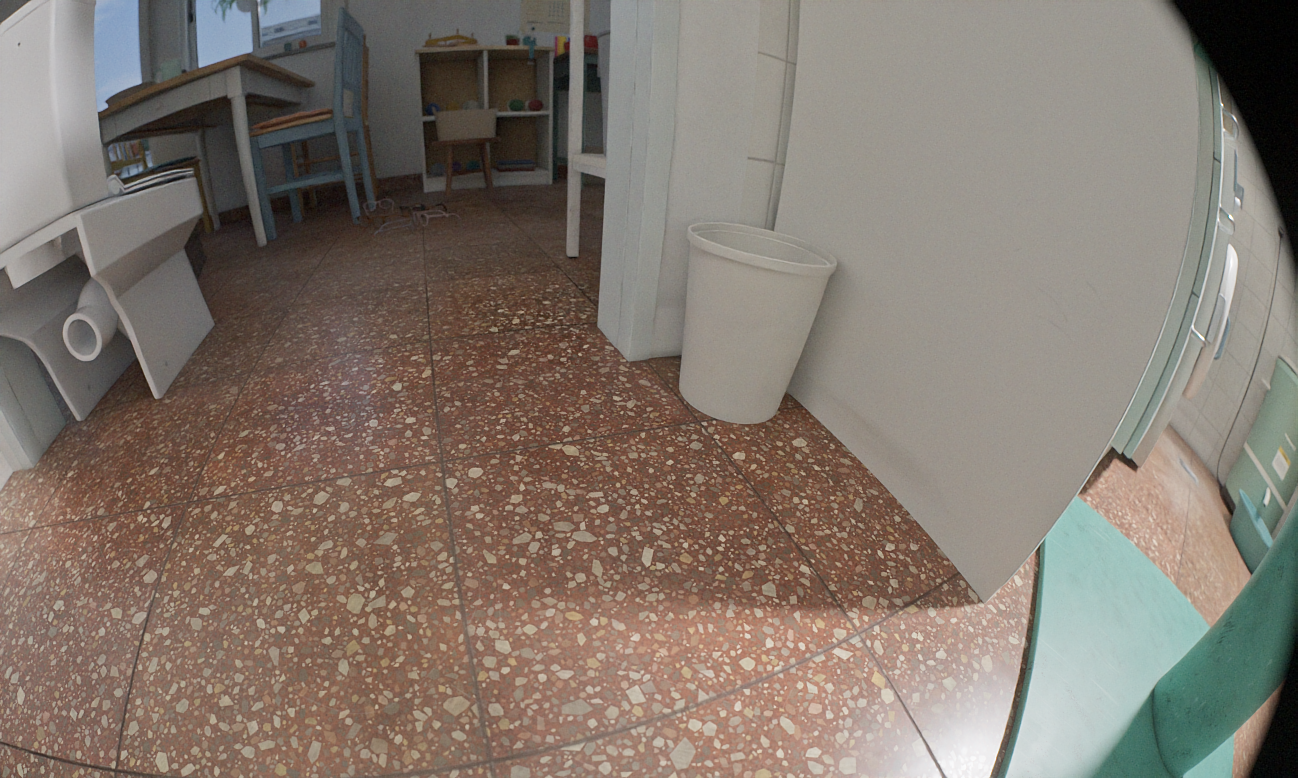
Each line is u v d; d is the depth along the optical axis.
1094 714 0.171
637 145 0.483
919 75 0.251
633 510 0.427
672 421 0.538
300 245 1.366
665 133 0.454
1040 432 0.246
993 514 0.303
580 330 0.735
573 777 0.245
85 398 0.566
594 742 0.263
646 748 0.258
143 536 0.378
